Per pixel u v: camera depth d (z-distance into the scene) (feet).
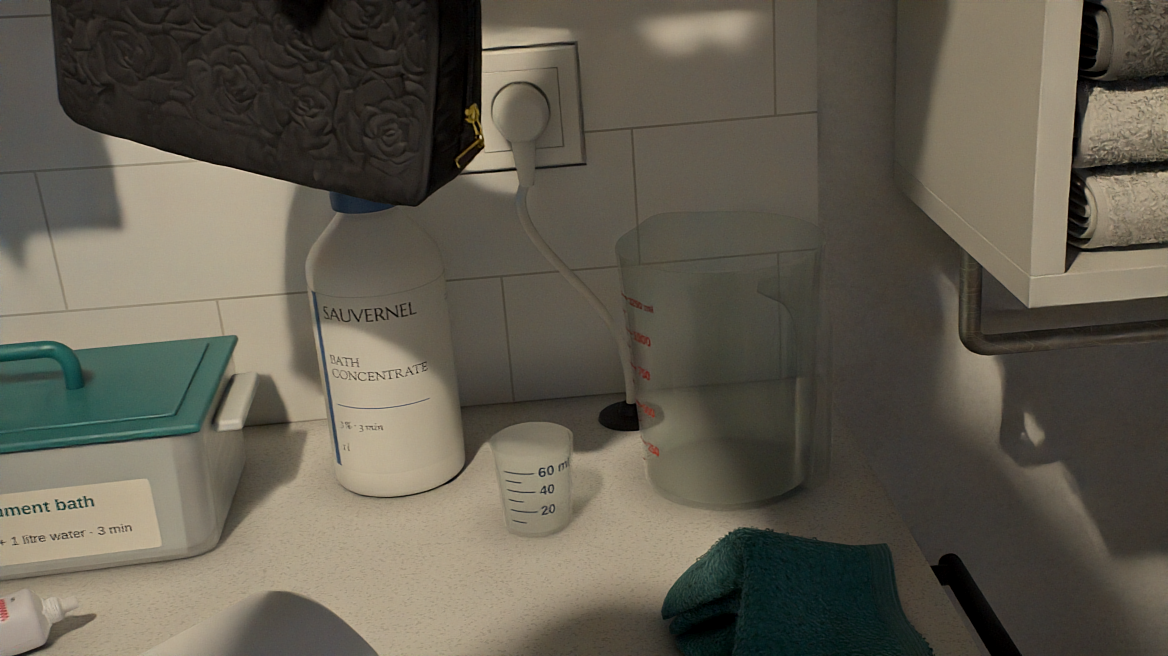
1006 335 2.956
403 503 2.928
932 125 2.926
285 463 3.156
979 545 3.630
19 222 3.162
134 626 2.558
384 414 2.874
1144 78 2.465
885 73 3.186
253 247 3.212
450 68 2.095
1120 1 2.365
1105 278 2.437
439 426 2.938
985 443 3.529
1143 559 3.670
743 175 3.224
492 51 3.086
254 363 3.310
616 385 3.387
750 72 3.142
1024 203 2.424
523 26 3.076
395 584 2.621
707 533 2.717
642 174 3.208
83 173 3.132
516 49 3.090
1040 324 3.425
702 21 3.096
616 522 2.784
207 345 3.045
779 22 3.108
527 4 3.060
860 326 3.398
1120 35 2.339
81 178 3.135
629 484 2.936
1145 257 2.479
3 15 3.009
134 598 2.651
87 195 3.149
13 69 3.048
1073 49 2.295
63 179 3.134
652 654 2.347
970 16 2.636
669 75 3.133
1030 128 2.370
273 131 2.190
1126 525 3.633
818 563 2.109
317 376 3.331
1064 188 2.375
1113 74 2.379
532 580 2.597
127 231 3.182
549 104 3.121
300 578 2.669
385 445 2.899
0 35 3.023
